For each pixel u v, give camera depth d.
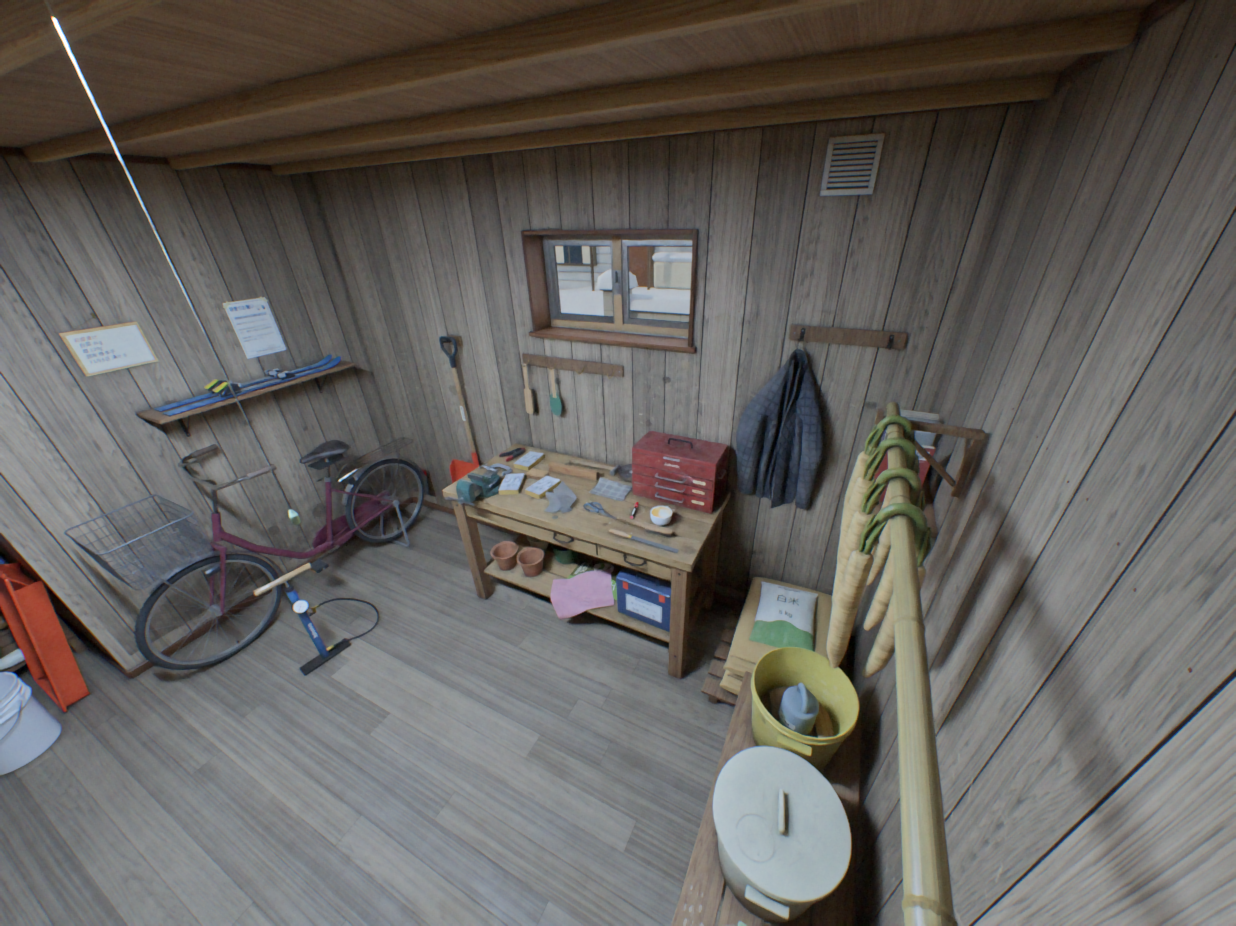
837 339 1.849
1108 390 0.667
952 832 0.844
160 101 1.199
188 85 1.073
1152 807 0.440
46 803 1.902
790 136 1.623
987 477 1.074
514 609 2.813
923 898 0.336
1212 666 0.411
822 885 1.081
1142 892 0.429
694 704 2.241
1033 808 0.623
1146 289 0.629
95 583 2.230
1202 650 0.425
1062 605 0.663
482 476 2.349
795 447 2.122
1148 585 0.509
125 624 2.364
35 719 2.063
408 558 3.259
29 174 1.812
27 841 1.783
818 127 1.577
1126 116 0.787
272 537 2.941
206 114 1.232
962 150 1.445
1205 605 0.432
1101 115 0.886
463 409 2.982
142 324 2.198
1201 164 0.571
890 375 1.837
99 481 2.173
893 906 1.050
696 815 1.824
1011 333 1.124
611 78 1.118
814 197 1.675
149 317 2.215
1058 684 0.630
